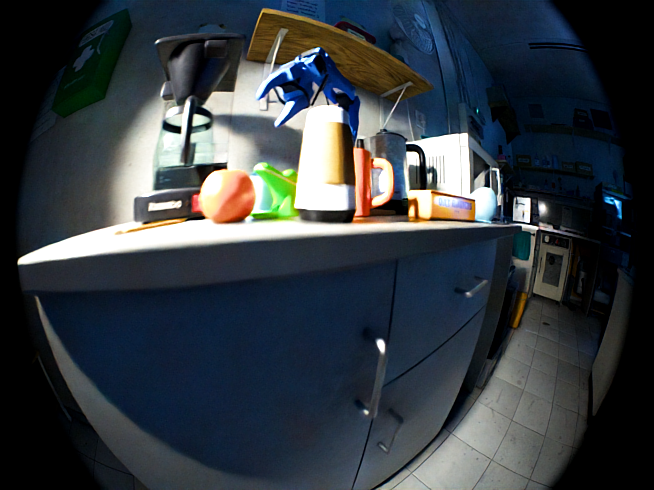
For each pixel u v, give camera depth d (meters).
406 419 0.349
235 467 0.167
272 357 0.175
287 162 0.656
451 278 0.316
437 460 0.517
